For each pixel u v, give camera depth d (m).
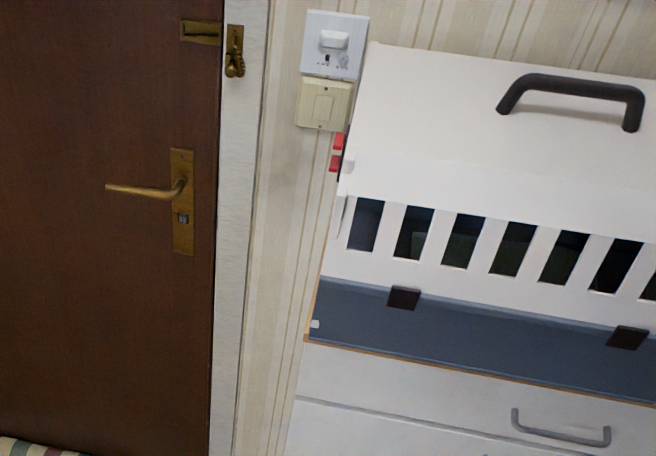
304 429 1.237
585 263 0.814
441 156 0.798
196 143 1.182
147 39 1.061
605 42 0.915
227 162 1.183
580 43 0.923
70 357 1.754
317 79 1.041
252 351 1.568
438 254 0.850
